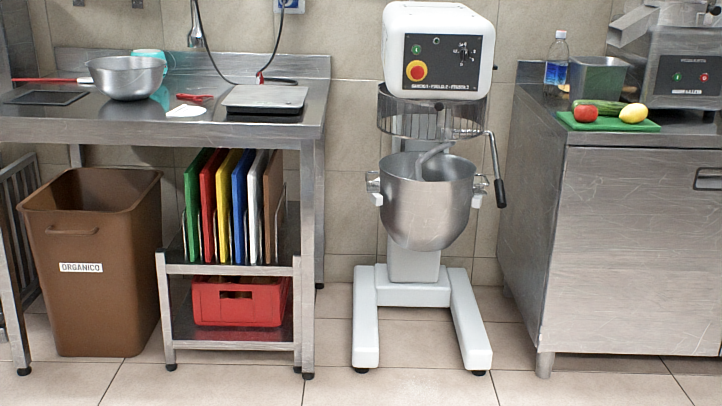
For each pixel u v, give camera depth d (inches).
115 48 97.51
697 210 77.18
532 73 98.40
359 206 107.17
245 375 87.99
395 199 83.91
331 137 102.86
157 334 96.46
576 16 96.29
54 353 91.61
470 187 84.77
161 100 82.62
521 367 91.34
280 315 89.39
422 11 79.60
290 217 97.64
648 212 77.25
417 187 81.68
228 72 98.18
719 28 77.71
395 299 102.43
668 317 82.48
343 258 110.64
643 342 83.82
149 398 83.23
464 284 103.88
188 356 91.63
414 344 95.76
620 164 75.06
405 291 101.91
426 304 102.78
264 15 96.06
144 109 78.16
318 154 101.29
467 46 73.75
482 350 87.32
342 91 100.20
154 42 97.44
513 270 97.66
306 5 95.56
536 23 96.63
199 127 73.76
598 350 84.25
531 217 88.46
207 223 81.57
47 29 96.75
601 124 75.48
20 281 99.45
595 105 78.25
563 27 96.86
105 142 75.31
